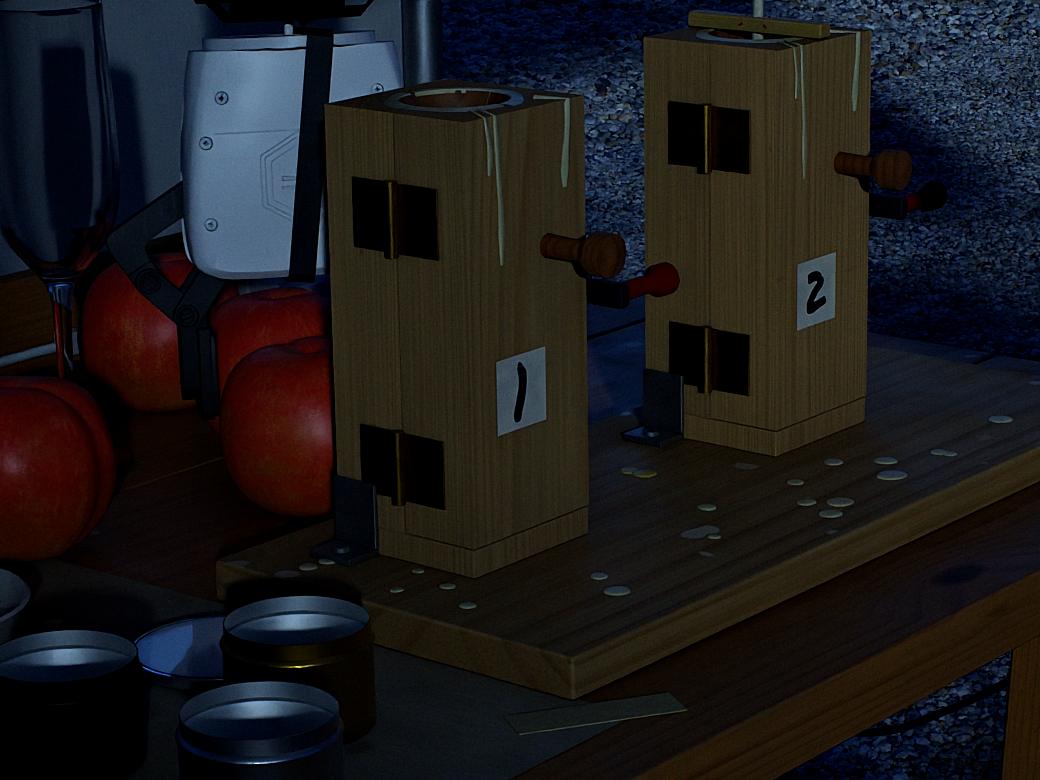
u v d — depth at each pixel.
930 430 1.340
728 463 1.296
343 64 1.262
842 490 1.255
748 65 1.267
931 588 1.187
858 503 1.237
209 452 1.391
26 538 1.214
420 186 1.126
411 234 1.132
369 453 1.173
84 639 1.041
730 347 1.305
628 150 6.335
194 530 1.277
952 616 1.158
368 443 1.172
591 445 1.327
